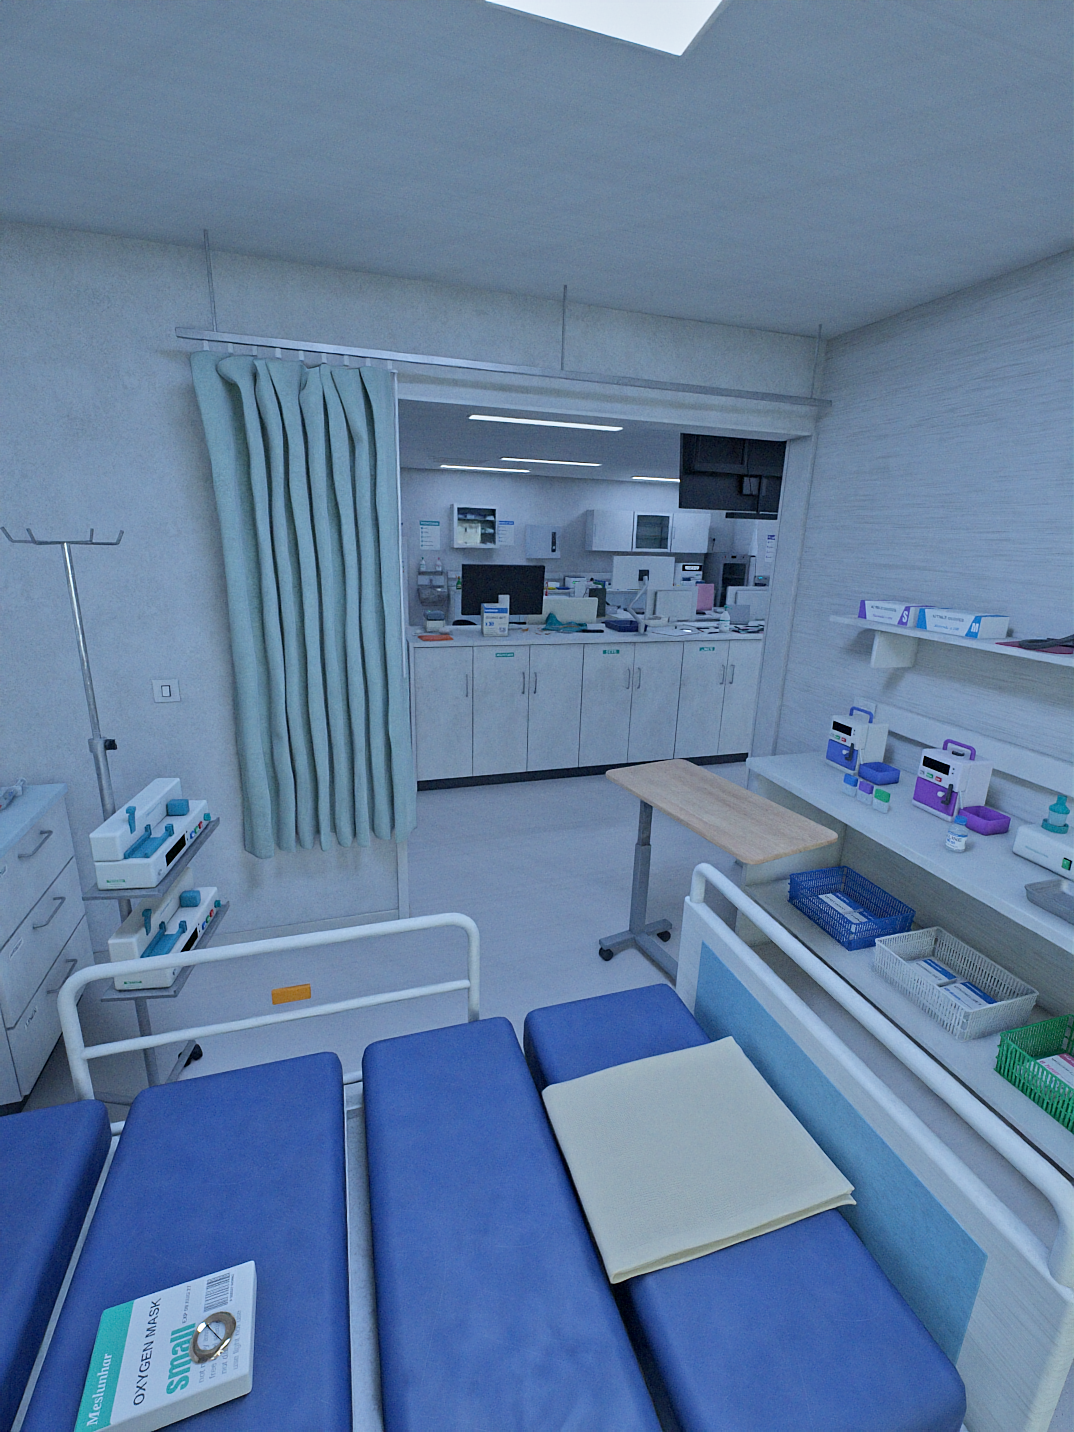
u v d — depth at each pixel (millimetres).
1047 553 1992
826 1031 1192
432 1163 1131
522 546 10167
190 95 1326
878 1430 816
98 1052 1277
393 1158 1138
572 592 9970
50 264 1968
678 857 3650
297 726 2376
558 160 1517
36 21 1140
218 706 2449
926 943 2299
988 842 1936
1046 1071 1681
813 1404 831
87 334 2039
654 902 3195
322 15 1107
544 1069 1362
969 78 1209
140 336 2081
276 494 2093
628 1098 1251
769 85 1245
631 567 4551
